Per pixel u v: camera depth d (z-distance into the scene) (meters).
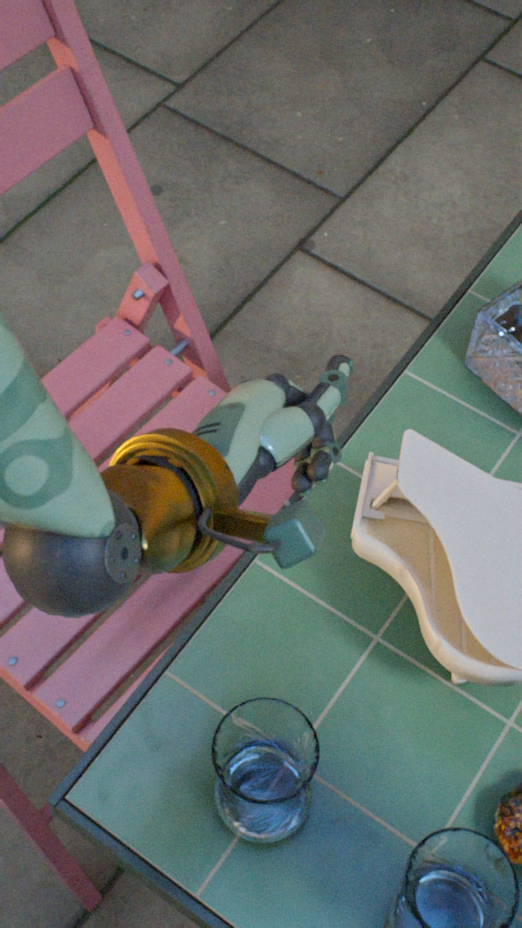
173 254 1.163
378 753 0.707
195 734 0.711
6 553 0.463
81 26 1.018
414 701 0.725
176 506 0.495
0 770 1.183
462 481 0.668
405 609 0.760
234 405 0.571
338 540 0.787
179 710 0.720
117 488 0.503
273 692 0.727
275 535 0.460
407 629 0.752
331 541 0.787
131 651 1.015
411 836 0.680
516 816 0.659
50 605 0.460
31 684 1.005
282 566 0.464
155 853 0.672
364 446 0.830
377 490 0.711
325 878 0.666
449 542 0.644
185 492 0.503
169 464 0.514
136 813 0.685
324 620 0.755
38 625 1.028
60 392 1.168
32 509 0.431
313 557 0.780
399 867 0.670
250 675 0.733
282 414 0.572
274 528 0.461
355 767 0.702
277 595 0.764
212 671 0.734
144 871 0.666
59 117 1.040
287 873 0.667
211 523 0.515
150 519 0.480
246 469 0.549
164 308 1.210
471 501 0.666
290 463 1.125
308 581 0.770
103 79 1.049
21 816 1.221
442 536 0.643
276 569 0.775
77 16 1.013
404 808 0.689
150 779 0.696
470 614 0.632
